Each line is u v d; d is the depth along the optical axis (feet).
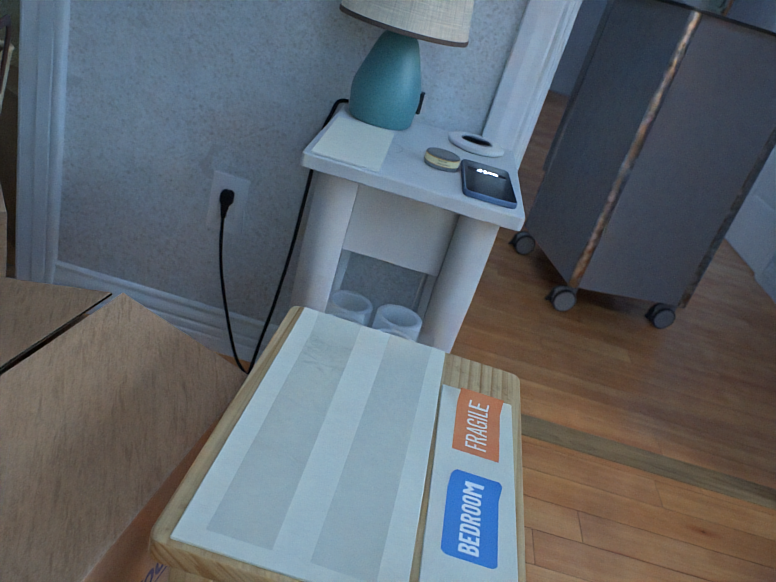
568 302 6.661
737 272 9.402
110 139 4.114
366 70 3.345
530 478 4.388
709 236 6.508
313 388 2.125
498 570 1.689
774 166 9.876
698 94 5.766
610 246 6.411
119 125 4.069
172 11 3.743
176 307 4.557
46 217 4.353
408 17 3.031
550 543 3.931
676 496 4.637
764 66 5.721
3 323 2.357
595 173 6.447
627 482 4.625
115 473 1.998
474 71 3.699
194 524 1.565
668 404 5.702
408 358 2.422
